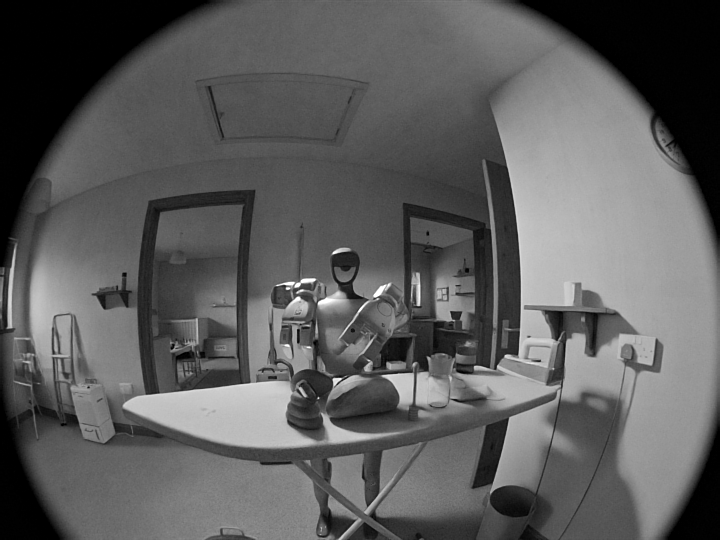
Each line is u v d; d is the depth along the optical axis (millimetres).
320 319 909
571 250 693
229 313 5441
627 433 446
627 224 432
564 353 601
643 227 372
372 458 922
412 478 1434
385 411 490
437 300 5079
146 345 1506
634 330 464
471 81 774
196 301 5154
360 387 438
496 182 1090
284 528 956
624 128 274
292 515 1063
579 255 662
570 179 612
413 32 497
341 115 1212
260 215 1702
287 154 1647
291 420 410
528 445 894
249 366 1782
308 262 1854
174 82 550
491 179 1085
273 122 1208
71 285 1144
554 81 438
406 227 2040
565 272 737
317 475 516
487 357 2381
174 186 1430
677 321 294
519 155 823
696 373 210
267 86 848
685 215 187
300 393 416
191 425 359
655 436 330
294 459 343
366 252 1979
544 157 695
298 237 1810
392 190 1992
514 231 1141
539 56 402
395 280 2075
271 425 406
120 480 879
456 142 1426
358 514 554
